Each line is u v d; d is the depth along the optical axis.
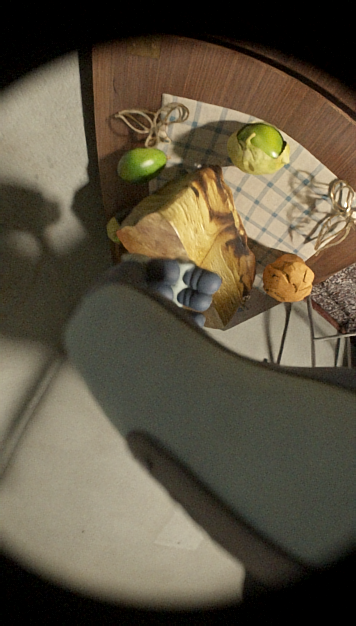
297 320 1.043
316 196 0.148
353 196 0.111
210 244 0.182
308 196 0.154
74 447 0.577
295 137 0.109
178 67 0.085
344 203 0.135
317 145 0.105
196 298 0.085
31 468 0.495
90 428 0.619
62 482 0.512
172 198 0.131
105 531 0.474
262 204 0.194
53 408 0.604
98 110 0.145
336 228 0.164
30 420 0.561
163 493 0.593
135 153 0.165
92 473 0.559
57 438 0.570
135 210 0.176
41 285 0.354
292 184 0.153
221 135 0.140
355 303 0.924
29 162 0.163
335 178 0.120
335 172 0.116
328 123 0.082
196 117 0.130
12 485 0.440
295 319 1.040
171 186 0.182
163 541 0.505
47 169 0.198
